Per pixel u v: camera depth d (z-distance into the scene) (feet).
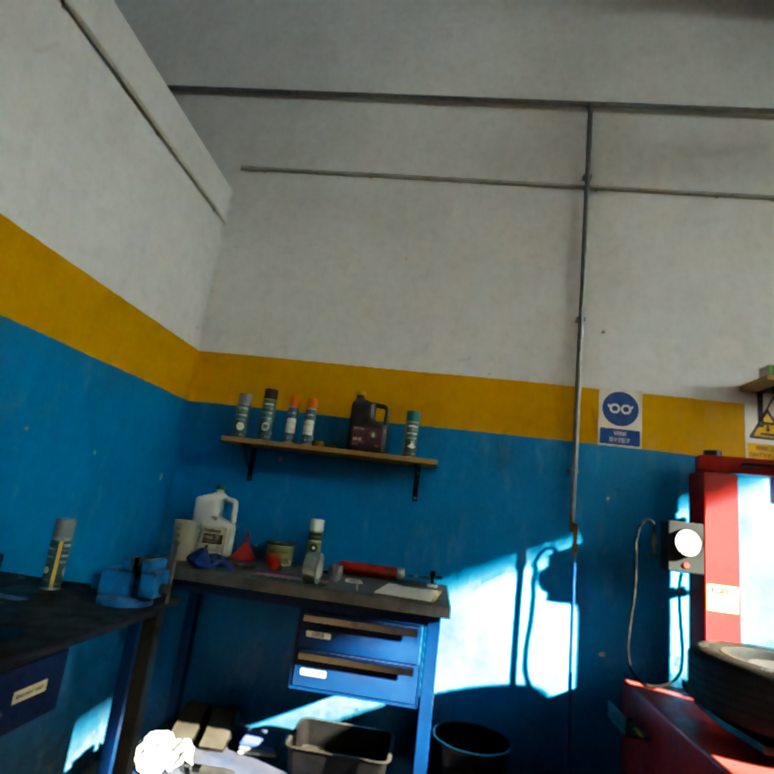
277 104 10.268
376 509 8.359
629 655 7.592
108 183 6.466
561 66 9.921
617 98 9.666
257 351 9.136
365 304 9.165
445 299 9.062
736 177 9.120
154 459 8.131
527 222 9.258
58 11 5.448
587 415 8.414
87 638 3.903
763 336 8.463
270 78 10.422
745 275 8.714
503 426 8.487
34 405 5.654
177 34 10.870
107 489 7.048
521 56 10.046
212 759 6.629
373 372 8.874
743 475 7.443
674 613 7.666
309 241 9.534
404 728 7.623
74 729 6.863
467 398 8.639
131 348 7.265
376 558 8.190
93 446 6.678
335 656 6.148
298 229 9.608
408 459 7.776
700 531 7.188
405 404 8.704
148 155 7.211
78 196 5.989
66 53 5.608
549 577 7.918
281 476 8.606
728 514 7.207
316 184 9.789
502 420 8.510
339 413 8.763
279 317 9.246
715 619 6.931
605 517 8.044
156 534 8.411
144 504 7.979
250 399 8.383
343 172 9.712
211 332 9.290
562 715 7.491
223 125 10.263
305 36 10.583
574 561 7.583
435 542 8.170
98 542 6.970
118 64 6.431
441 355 8.842
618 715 6.502
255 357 9.114
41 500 5.890
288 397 8.901
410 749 7.555
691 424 8.247
